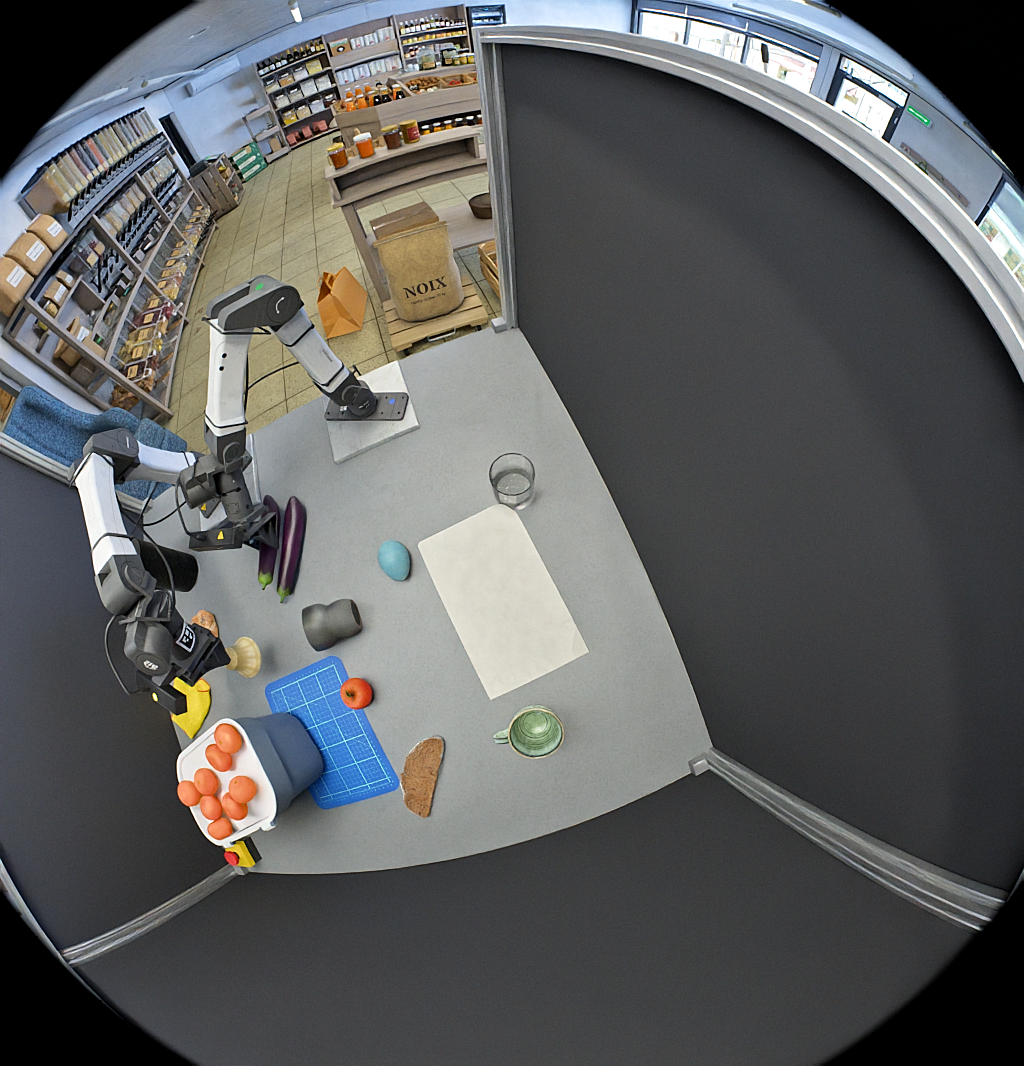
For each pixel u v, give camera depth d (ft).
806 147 0.277
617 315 1.358
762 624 1.189
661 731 2.044
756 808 1.264
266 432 2.700
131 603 1.136
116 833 0.980
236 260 7.311
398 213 5.090
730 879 0.903
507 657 2.208
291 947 0.923
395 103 4.869
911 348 0.348
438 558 2.371
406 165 3.778
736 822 1.250
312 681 2.213
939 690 0.414
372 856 1.900
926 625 0.465
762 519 1.029
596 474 2.451
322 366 1.926
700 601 1.663
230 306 1.188
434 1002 0.622
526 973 0.760
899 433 0.454
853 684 0.739
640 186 0.787
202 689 2.199
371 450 2.584
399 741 2.112
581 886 1.279
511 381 2.655
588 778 2.002
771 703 1.226
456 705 2.156
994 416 0.214
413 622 2.288
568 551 2.343
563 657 2.190
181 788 1.357
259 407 5.728
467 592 2.312
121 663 1.855
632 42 0.288
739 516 1.150
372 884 1.673
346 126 5.393
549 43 0.443
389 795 2.022
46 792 0.593
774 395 0.783
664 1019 0.352
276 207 8.050
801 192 0.373
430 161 3.780
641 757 2.012
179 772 1.471
